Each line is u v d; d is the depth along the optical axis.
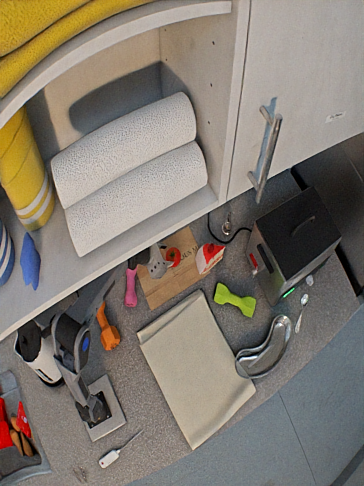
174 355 0.971
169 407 0.925
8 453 0.890
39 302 0.463
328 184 1.085
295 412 1.729
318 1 0.264
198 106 0.477
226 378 0.942
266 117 0.407
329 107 0.502
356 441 1.560
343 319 1.033
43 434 0.844
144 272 1.095
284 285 0.904
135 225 0.520
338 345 1.888
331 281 1.093
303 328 1.024
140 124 0.445
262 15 0.278
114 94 0.573
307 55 0.363
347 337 1.906
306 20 0.297
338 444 1.590
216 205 0.551
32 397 0.897
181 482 1.566
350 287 1.082
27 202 0.449
